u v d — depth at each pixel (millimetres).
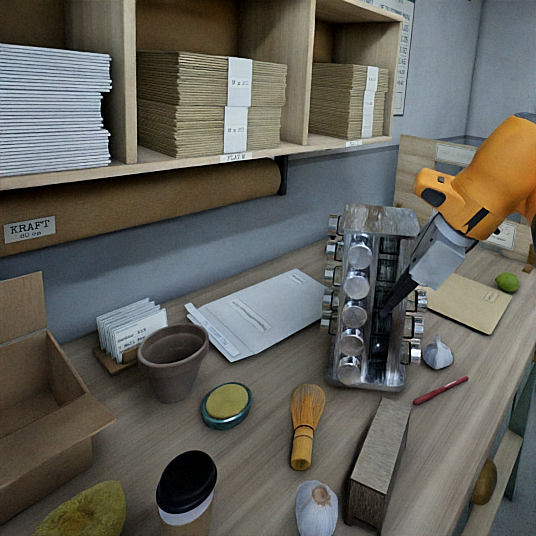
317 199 1352
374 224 701
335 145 946
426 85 1873
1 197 570
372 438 541
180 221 946
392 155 1722
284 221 1238
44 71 476
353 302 668
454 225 494
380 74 1078
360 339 667
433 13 1808
